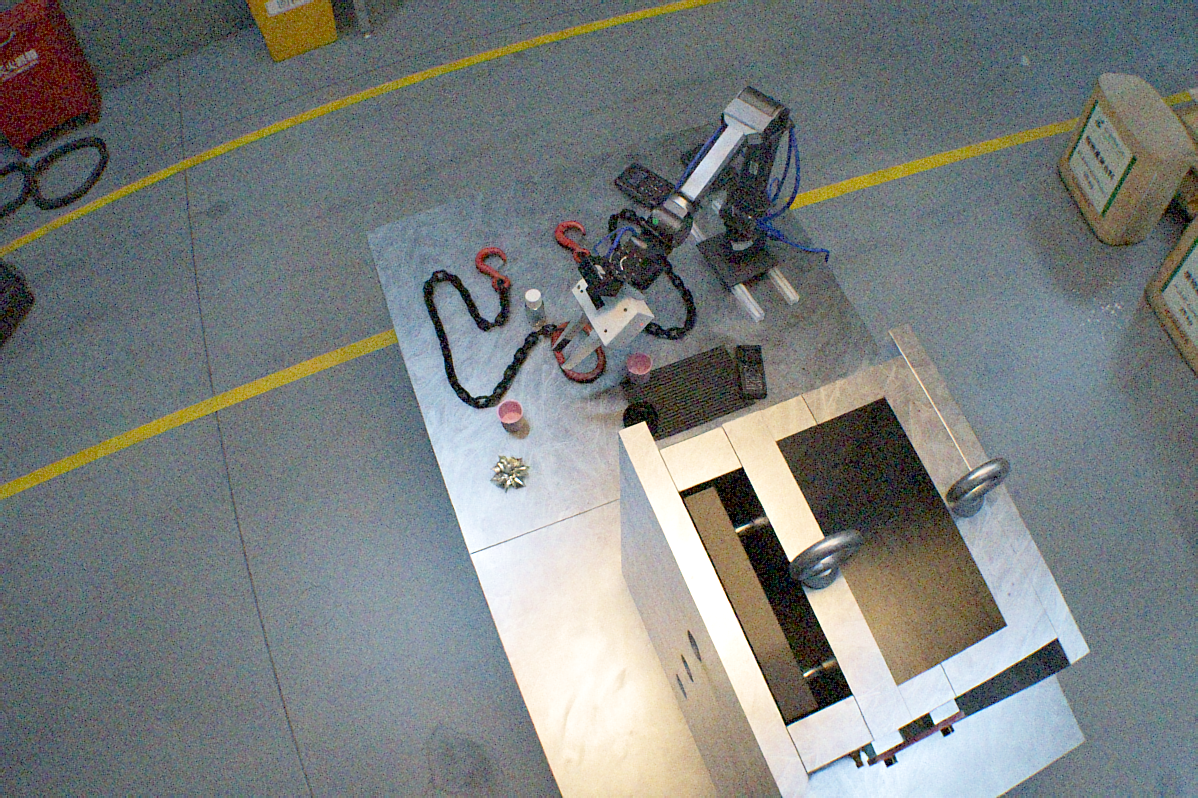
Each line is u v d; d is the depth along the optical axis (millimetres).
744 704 935
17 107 2856
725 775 1229
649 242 1453
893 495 1175
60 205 2903
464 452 1699
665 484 1061
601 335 1545
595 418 1724
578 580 1575
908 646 1276
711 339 1799
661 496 1054
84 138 3046
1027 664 1033
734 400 1728
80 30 2934
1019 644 946
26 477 2384
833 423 1112
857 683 939
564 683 1489
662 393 1740
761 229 1762
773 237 1845
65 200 2895
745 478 1076
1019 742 1389
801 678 955
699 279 1868
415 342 1818
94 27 2959
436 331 1807
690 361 1772
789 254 1894
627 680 1488
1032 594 973
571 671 1498
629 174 1985
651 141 2061
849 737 911
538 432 1714
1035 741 1387
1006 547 1004
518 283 1878
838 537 923
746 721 939
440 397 1756
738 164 2020
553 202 1980
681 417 1715
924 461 1062
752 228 1722
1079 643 939
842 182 2795
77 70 2905
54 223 2881
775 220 1939
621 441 1098
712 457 1076
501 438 1711
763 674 961
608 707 1466
